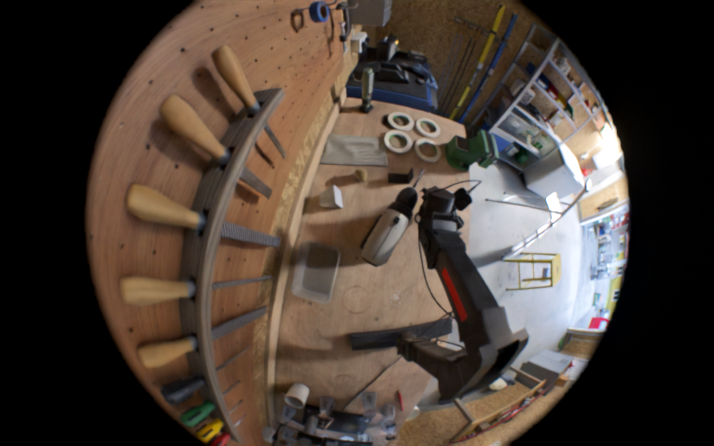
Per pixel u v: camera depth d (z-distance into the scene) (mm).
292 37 184
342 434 329
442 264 255
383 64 653
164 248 102
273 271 462
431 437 429
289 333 487
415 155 634
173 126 67
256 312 272
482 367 87
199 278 124
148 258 76
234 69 97
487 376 100
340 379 440
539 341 1004
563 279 1206
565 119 590
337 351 472
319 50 300
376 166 622
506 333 109
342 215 581
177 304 112
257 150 255
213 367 106
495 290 1306
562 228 1414
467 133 1741
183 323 108
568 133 695
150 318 57
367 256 318
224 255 220
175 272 118
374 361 461
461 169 613
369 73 485
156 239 90
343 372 449
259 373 349
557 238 1384
